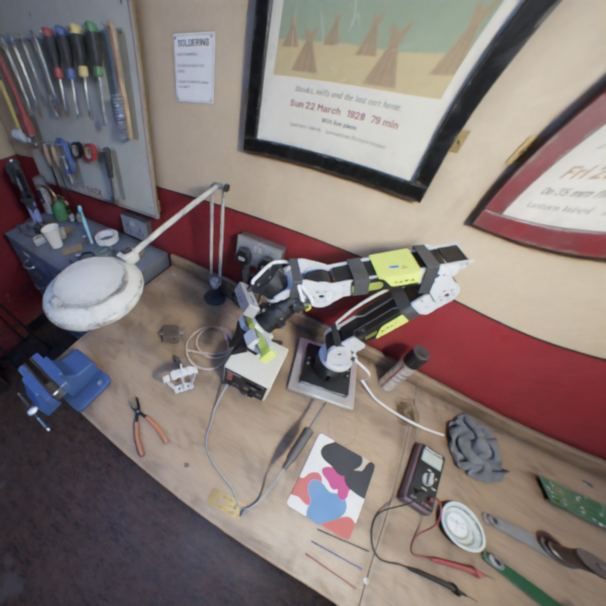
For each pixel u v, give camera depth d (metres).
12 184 1.280
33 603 0.894
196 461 0.577
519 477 0.530
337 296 0.463
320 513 0.503
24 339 1.809
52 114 0.805
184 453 0.588
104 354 0.756
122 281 0.417
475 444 0.563
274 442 0.610
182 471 0.562
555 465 0.551
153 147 0.716
